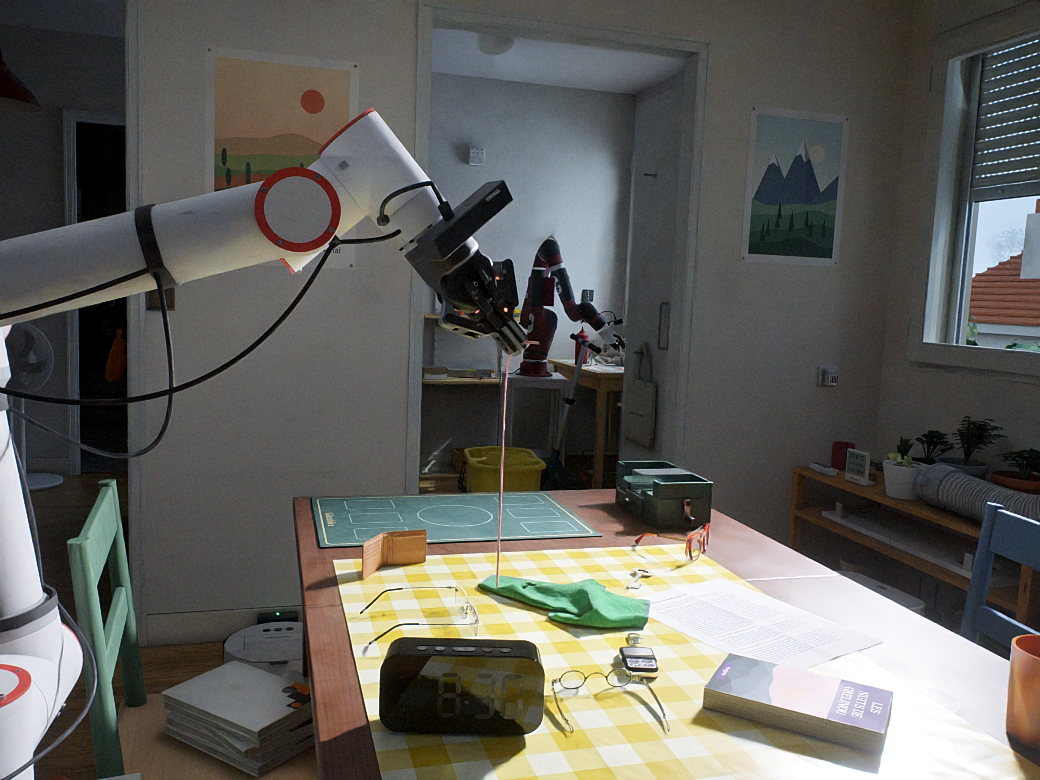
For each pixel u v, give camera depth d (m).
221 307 2.697
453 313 0.978
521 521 1.628
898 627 1.176
